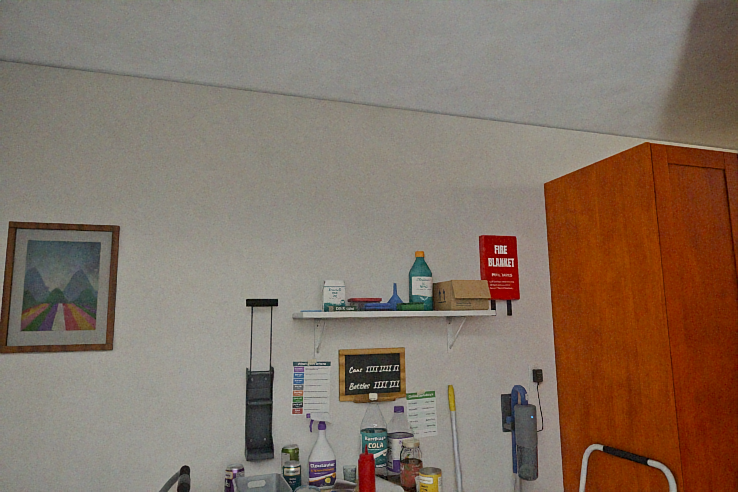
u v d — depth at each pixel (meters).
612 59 1.932
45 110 1.891
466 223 2.376
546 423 2.358
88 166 1.909
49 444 1.748
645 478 1.915
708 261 1.983
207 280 1.983
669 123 2.579
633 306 1.993
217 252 2.010
